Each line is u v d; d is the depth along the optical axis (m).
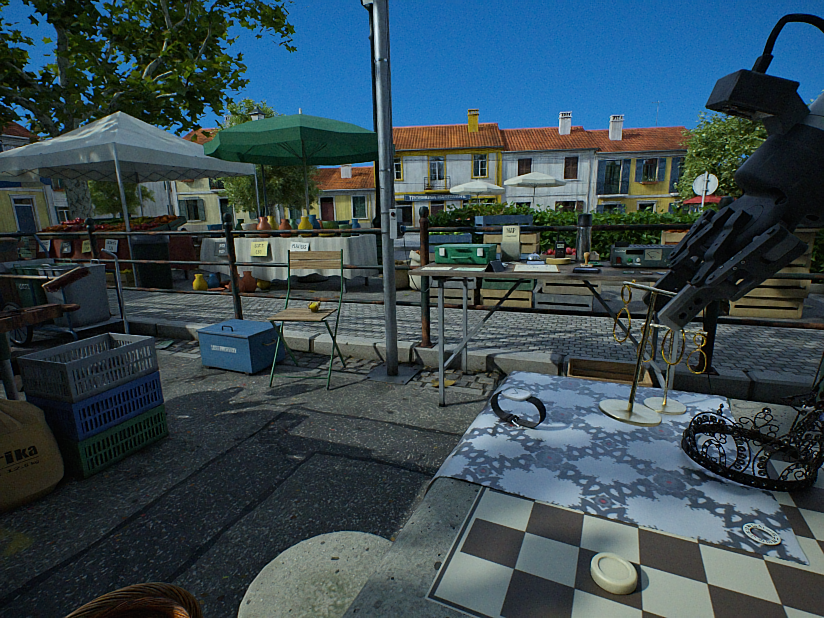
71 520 1.572
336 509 1.593
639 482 0.499
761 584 0.362
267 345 3.003
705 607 0.342
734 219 0.350
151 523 1.545
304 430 2.188
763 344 2.970
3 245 4.196
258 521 1.541
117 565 1.360
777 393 2.349
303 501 1.643
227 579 1.297
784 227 0.324
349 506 1.608
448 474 0.525
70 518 1.582
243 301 4.993
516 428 0.630
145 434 2.177
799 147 0.319
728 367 2.565
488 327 3.592
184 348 3.656
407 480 1.755
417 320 3.891
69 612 1.201
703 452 0.515
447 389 2.653
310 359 3.297
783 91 0.315
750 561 0.385
